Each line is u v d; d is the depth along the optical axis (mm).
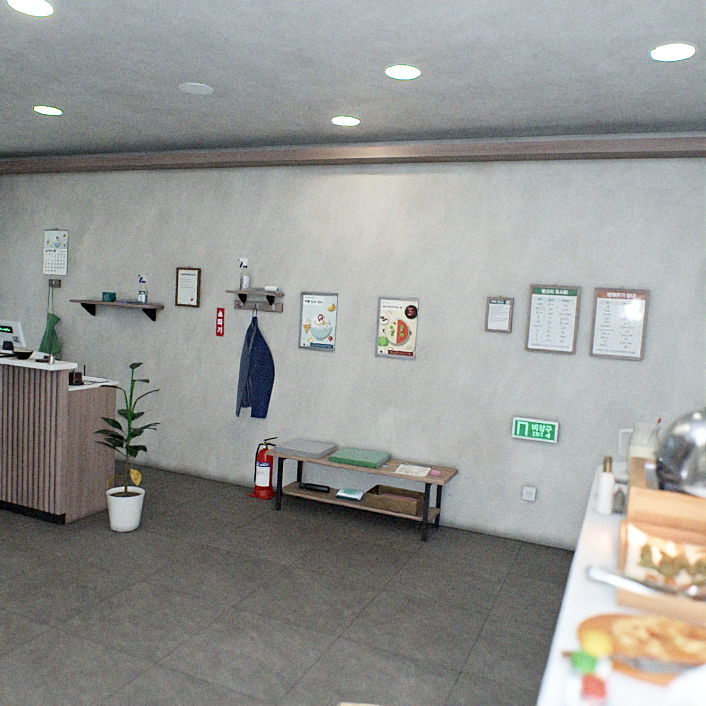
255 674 2772
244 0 2585
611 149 4017
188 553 3996
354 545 4296
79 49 3239
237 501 5042
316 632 3153
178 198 5553
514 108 3792
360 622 3278
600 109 3700
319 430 5143
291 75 3457
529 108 3773
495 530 4634
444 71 3254
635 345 4199
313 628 3190
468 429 4672
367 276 4914
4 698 2494
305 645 3029
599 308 4273
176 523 4490
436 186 4668
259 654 2929
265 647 2990
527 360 4484
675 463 1847
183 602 3369
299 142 4997
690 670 1307
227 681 2709
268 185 5204
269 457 5166
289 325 5197
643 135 4122
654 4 2393
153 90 3867
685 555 1903
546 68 3121
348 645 3053
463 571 3982
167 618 3194
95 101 4173
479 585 3795
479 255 4574
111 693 2575
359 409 4998
